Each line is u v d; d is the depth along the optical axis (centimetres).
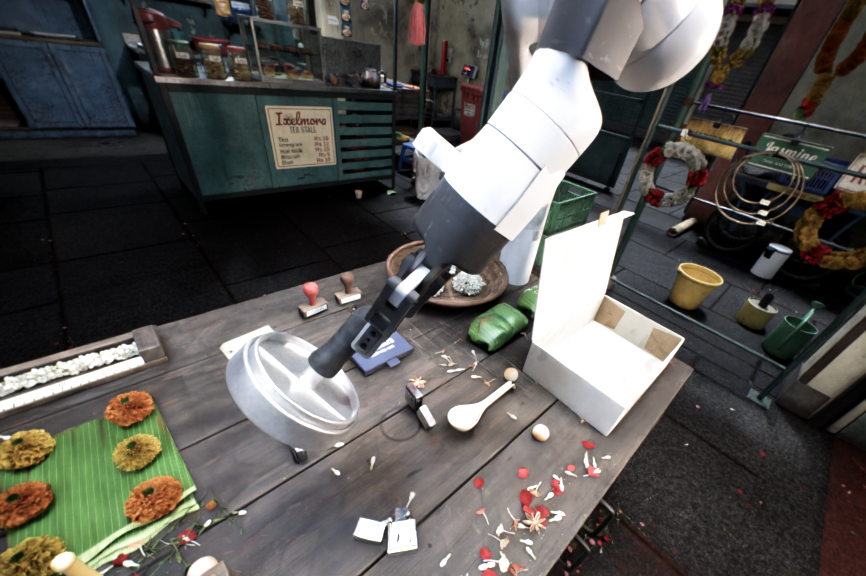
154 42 205.4
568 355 78.2
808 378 167.9
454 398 64.8
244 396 27.9
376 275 93.8
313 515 46.2
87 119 340.7
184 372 61.0
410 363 70.2
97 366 58.1
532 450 58.4
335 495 48.5
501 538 47.1
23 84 305.8
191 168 236.1
